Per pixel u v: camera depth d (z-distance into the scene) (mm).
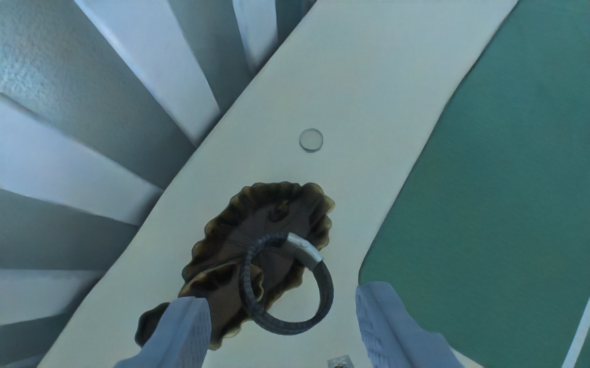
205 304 122
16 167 200
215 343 274
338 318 320
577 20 379
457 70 376
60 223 340
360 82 374
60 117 269
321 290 300
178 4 308
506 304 313
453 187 339
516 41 376
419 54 381
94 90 283
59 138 215
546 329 308
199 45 368
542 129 351
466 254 323
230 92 491
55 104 259
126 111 331
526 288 316
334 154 356
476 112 357
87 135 305
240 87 509
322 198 330
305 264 314
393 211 337
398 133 360
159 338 97
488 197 335
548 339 306
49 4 213
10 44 207
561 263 321
